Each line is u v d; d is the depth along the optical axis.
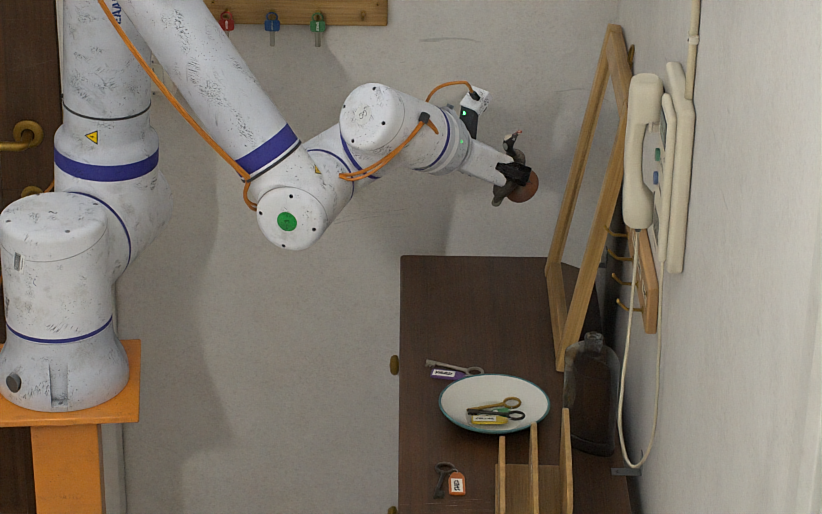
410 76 3.710
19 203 3.243
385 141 3.100
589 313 3.617
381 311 3.919
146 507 4.114
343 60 3.697
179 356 3.963
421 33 3.675
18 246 3.169
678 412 2.794
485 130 3.756
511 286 3.697
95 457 3.360
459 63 3.699
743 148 2.301
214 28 3.031
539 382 3.418
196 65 3.015
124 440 4.046
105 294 3.253
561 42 3.681
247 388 3.994
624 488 3.158
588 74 3.708
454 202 3.819
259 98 3.049
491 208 3.824
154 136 3.340
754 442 2.205
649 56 3.171
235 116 3.033
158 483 4.089
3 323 3.949
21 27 3.673
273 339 3.946
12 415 3.253
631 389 3.347
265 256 3.869
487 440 3.267
